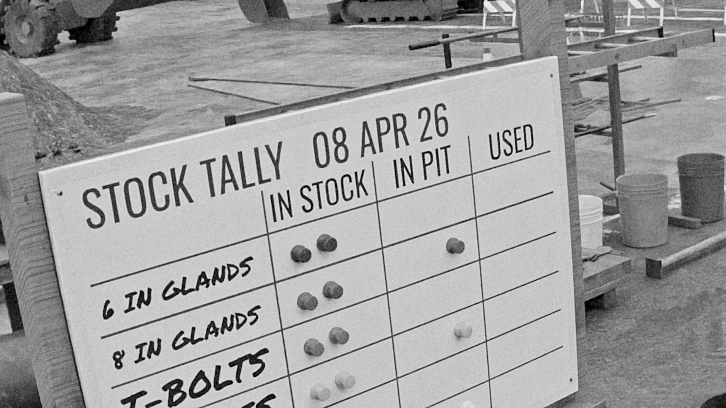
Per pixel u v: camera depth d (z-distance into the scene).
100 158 1.321
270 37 21.469
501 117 1.710
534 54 1.812
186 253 1.409
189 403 1.442
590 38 15.561
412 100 1.598
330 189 1.532
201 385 1.450
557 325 1.861
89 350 1.343
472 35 6.007
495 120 1.703
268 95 13.092
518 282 1.786
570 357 1.896
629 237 5.843
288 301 1.516
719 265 5.371
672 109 9.591
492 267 1.744
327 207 1.533
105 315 1.350
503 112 1.711
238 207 1.446
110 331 1.357
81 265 1.321
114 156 1.329
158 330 1.399
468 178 1.685
